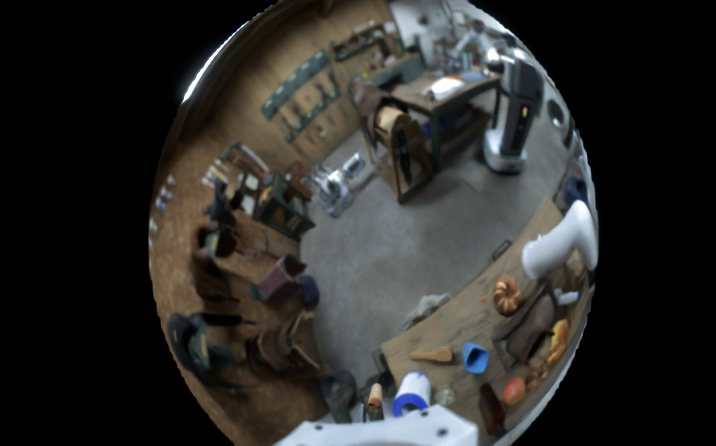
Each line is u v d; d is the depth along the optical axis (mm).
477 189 1262
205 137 901
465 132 1286
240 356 605
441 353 333
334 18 906
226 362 513
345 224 1917
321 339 1491
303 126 2194
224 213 835
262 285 1084
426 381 327
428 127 1391
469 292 391
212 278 527
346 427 58
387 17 1071
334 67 1649
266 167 2270
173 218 420
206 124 888
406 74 1816
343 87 1993
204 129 864
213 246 560
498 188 1149
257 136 1846
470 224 1201
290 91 1621
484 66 781
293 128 2102
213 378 332
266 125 1815
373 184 1939
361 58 1662
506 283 316
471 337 340
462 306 387
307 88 1738
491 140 1077
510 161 947
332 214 1919
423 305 546
